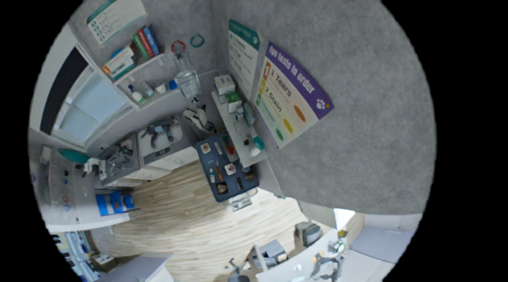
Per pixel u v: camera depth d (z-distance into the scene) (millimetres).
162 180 1802
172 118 1117
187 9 350
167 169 1672
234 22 310
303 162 338
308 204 385
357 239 1012
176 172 1854
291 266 662
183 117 1340
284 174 512
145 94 802
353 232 1208
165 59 627
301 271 606
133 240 1309
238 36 351
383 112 65
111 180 922
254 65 373
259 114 527
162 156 1135
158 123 1084
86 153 773
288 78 251
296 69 211
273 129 454
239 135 651
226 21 362
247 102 610
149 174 1347
